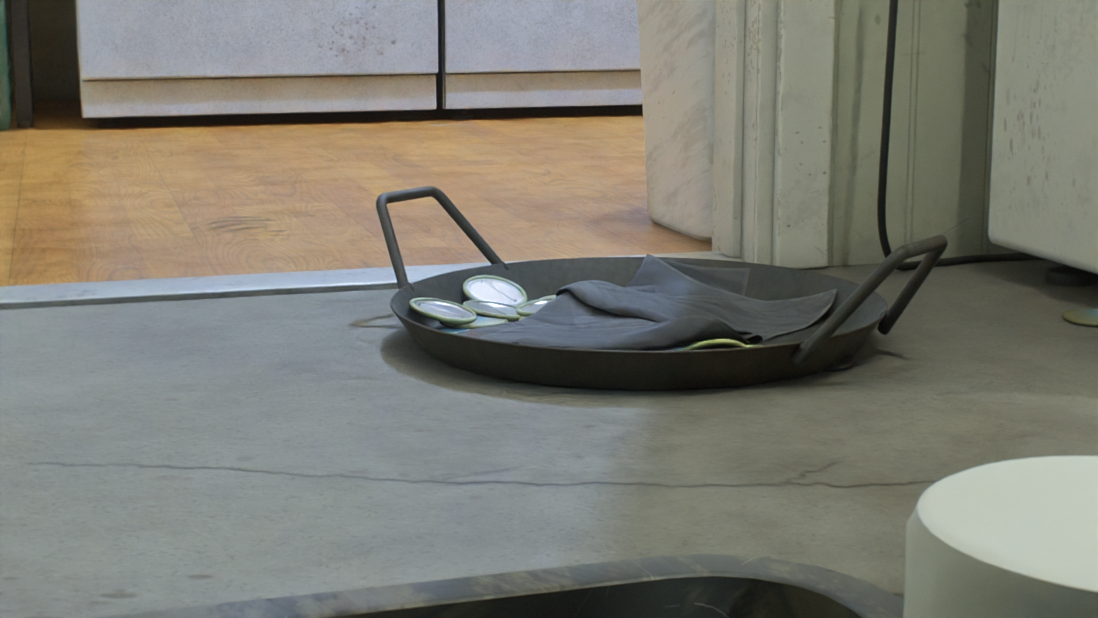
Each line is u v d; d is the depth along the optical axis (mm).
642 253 1794
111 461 1034
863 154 1706
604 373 1195
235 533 902
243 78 3246
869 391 1205
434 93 3355
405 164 2621
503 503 952
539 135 3081
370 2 3272
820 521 921
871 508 943
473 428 1108
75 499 960
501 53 3366
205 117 3465
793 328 1402
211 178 2446
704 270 1547
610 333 1323
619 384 1201
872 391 1205
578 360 1190
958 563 133
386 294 1568
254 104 3260
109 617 379
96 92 3174
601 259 1563
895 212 1727
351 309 1498
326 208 2136
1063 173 1519
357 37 3277
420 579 833
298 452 1053
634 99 3474
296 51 3249
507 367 1223
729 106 1710
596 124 3300
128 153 2782
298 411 1151
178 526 913
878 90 1698
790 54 1650
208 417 1136
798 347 1209
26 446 1067
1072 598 126
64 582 830
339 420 1128
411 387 1218
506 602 394
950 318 1457
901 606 385
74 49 3634
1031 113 1564
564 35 3396
